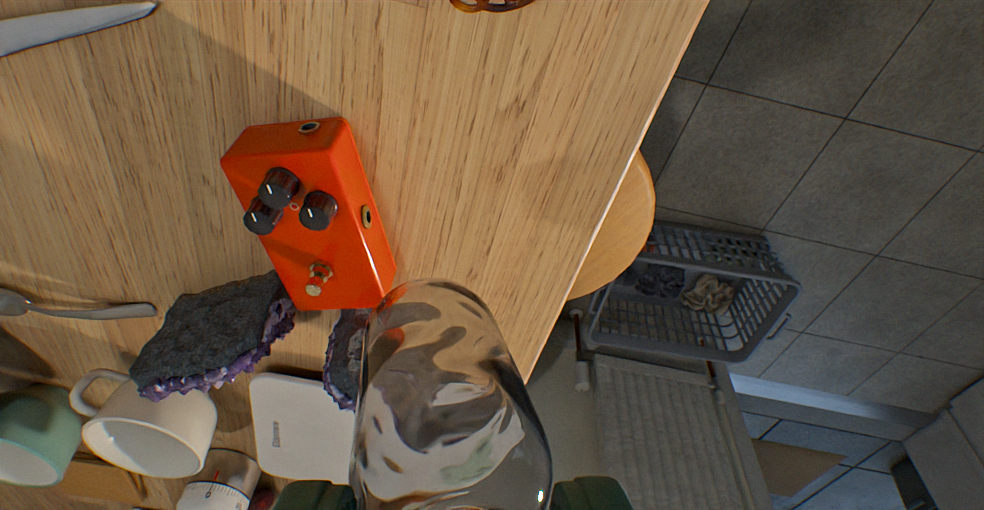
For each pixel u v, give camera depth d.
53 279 0.386
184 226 0.343
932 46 1.096
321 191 0.274
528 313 0.373
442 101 0.274
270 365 0.437
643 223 0.651
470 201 0.314
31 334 0.433
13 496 0.656
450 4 0.243
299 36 0.257
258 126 0.289
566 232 0.324
